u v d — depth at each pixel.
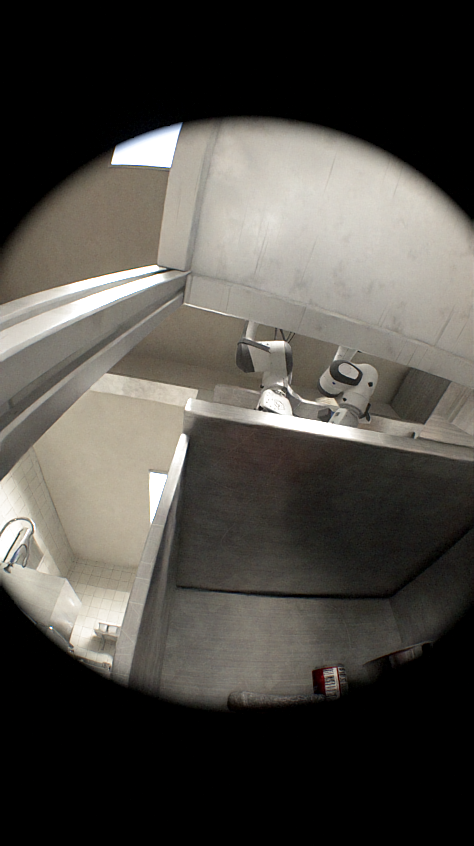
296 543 0.602
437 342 0.384
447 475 0.482
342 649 0.660
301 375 2.114
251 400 1.264
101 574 3.727
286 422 0.417
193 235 0.293
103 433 2.442
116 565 3.904
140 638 0.199
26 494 2.505
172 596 0.614
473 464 0.455
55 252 1.582
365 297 0.351
